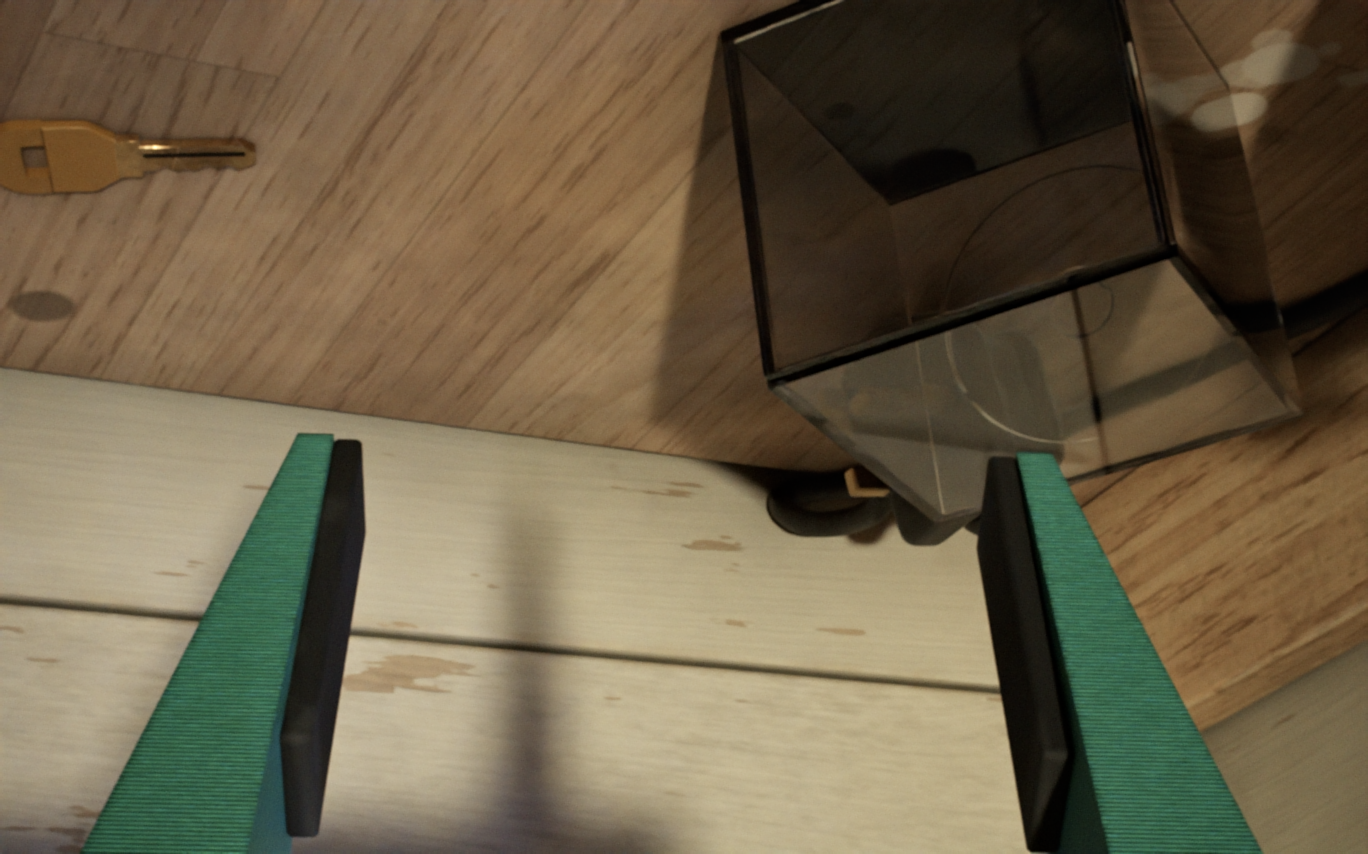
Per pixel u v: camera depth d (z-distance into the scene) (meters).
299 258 0.537
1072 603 0.165
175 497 0.580
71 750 0.542
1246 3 0.486
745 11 0.472
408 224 0.529
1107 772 0.150
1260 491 0.628
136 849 0.141
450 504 0.613
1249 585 0.627
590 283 0.558
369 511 0.602
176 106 0.482
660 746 0.610
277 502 0.172
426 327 0.569
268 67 0.473
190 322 0.557
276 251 0.533
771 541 0.653
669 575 0.634
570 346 0.584
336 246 0.534
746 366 0.602
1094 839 0.149
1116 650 0.161
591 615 0.618
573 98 0.492
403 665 0.588
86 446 0.575
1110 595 0.166
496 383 0.597
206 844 0.142
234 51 0.468
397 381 0.591
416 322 0.567
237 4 0.455
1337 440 0.605
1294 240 0.572
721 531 0.647
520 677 0.601
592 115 0.498
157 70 0.471
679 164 0.518
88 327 0.554
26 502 0.562
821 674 0.645
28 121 0.481
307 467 0.176
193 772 0.147
